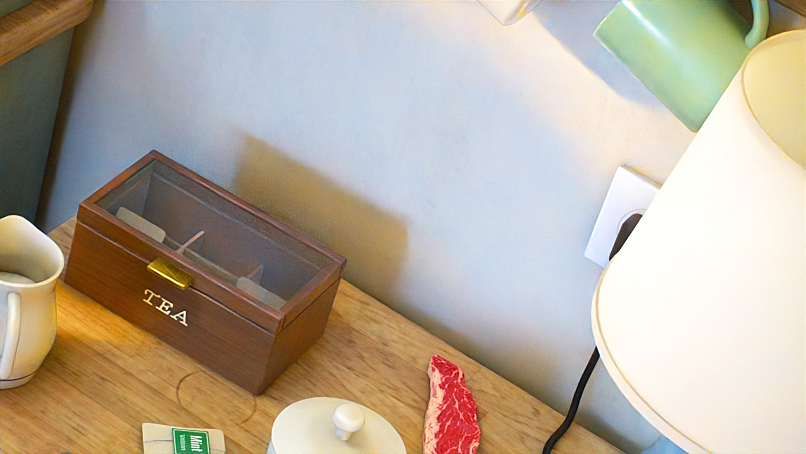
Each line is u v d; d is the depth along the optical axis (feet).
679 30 4.842
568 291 5.618
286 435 5.073
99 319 5.538
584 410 5.751
